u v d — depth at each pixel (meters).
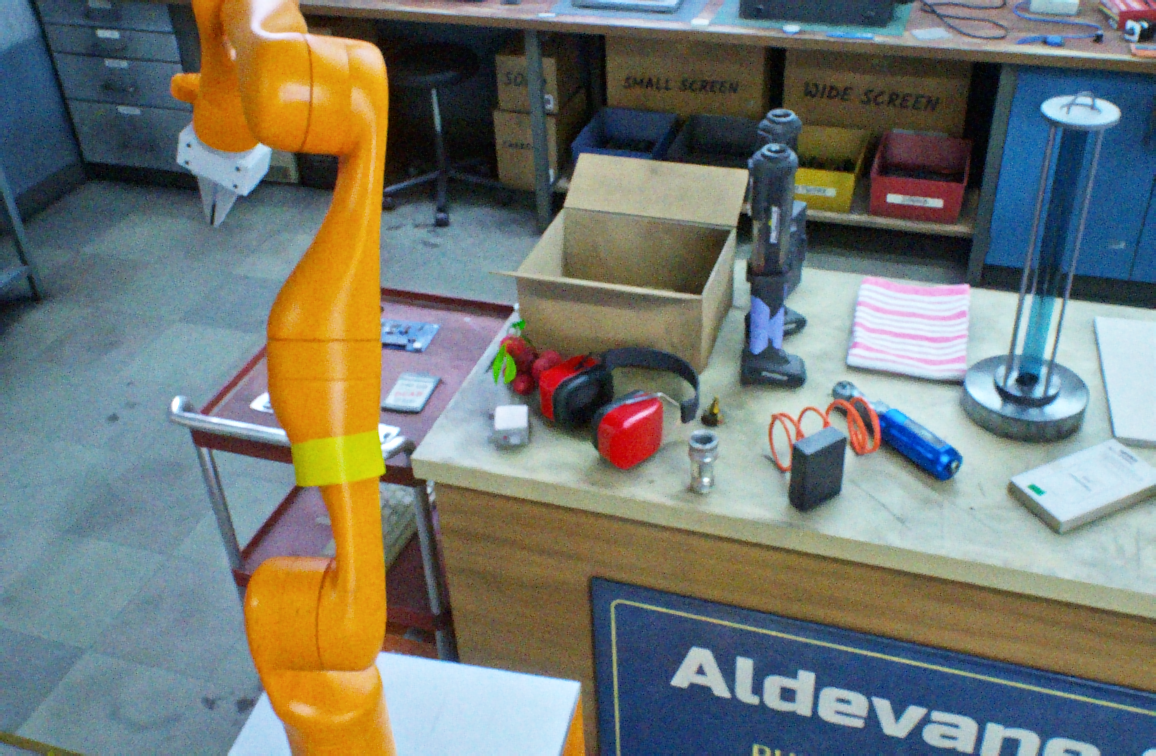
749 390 1.658
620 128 4.194
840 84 3.889
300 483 0.935
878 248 3.855
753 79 3.974
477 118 4.630
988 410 1.546
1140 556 1.360
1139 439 1.519
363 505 0.940
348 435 0.927
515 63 4.047
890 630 1.506
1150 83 3.143
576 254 1.894
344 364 0.922
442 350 2.049
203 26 1.166
